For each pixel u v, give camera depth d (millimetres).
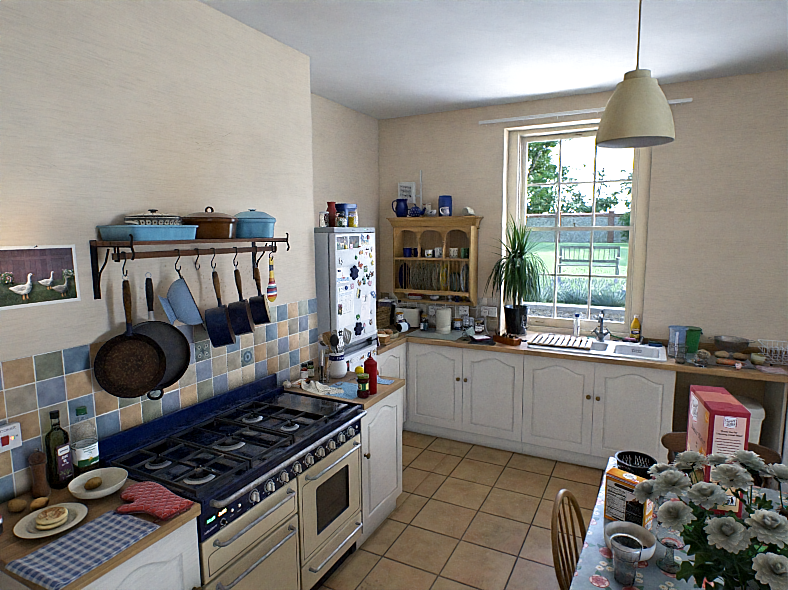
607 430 3688
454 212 4655
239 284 2461
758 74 3486
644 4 2422
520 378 3952
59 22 1813
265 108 2798
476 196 4539
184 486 1786
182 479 1858
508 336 4060
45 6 1768
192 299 2095
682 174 3771
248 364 2773
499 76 3552
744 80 3527
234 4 2395
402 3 2400
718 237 3710
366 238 3655
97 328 2002
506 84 3749
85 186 1930
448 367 4233
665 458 3526
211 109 2459
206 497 1752
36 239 1785
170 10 2222
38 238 1790
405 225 4651
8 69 1678
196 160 2394
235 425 2380
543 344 3962
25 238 1753
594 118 4009
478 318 4623
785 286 3555
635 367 3549
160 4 2176
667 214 3848
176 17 2252
